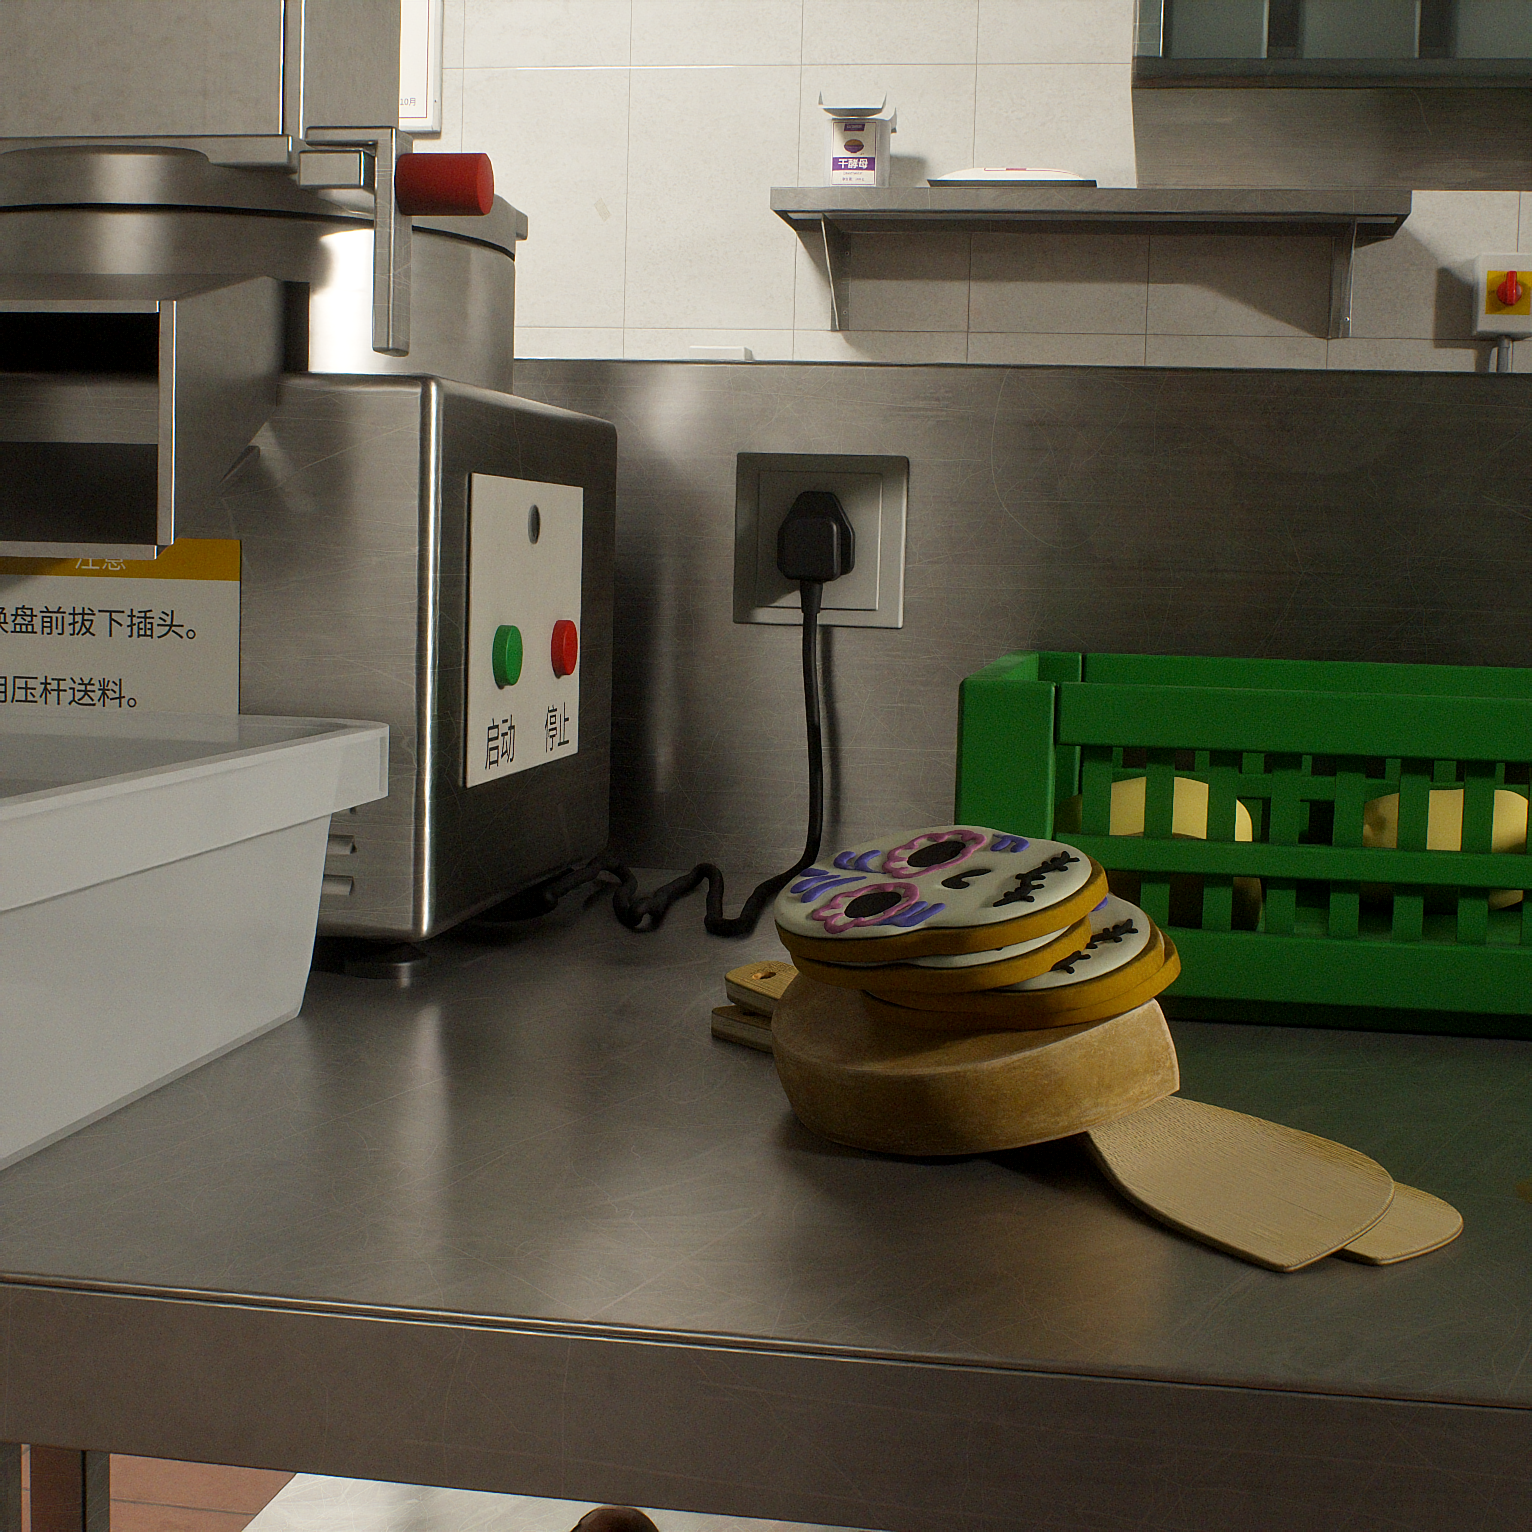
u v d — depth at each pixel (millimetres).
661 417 1183
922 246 3971
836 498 1154
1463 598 1125
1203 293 3899
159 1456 511
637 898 1096
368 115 930
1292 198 3591
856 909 640
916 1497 482
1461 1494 464
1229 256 3887
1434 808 1024
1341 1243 545
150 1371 509
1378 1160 644
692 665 1191
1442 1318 508
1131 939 612
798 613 1172
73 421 866
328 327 866
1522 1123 691
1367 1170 581
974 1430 479
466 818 898
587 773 1088
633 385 1184
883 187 3695
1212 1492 472
